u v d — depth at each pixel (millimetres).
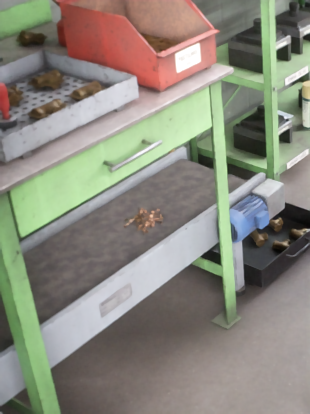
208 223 2453
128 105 1914
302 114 3392
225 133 3382
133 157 1860
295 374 2356
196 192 2595
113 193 2558
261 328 2531
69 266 2254
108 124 1827
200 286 2716
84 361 2406
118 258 2286
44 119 1695
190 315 2587
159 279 2327
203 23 2070
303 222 3001
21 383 1977
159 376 2351
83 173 1800
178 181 2656
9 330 2023
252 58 3000
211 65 2127
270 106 2952
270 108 2957
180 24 2116
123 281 2192
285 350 2444
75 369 2377
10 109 1859
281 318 2572
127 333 2514
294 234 2912
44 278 2207
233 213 2473
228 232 2377
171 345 2465
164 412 2231
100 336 2502
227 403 2259
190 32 2109
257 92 3607
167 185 2634
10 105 1864
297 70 3032
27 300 1773
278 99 3674
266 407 2245
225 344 2468
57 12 2535
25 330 1795
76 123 1774
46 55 2035
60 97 1913
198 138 3341
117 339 2490
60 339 2048
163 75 1951
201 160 3404
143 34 2210
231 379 2339
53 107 1793
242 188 2563
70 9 2002
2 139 1618
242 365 2389
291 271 2787
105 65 2026
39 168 1654
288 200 3188
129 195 2581
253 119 3217
